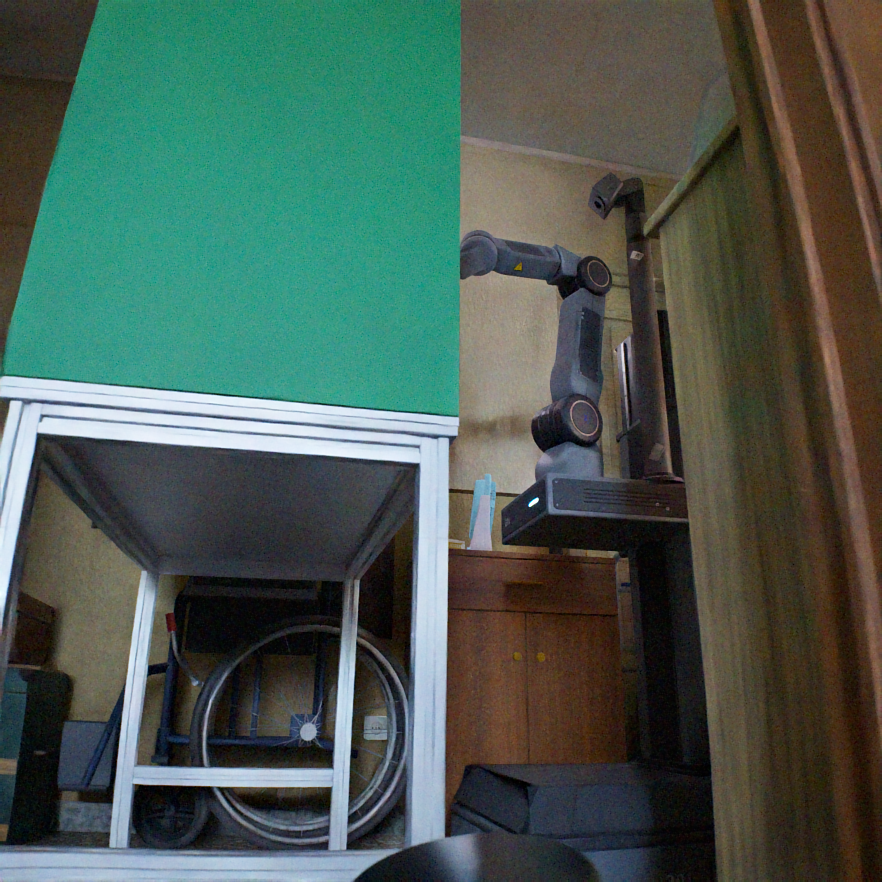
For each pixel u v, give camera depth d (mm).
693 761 1328
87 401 890
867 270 451
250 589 2044
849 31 503
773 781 583
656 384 1476
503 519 1598
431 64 1176
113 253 953
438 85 1164
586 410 1573
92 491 1156
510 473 2642
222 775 1729
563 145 3124
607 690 2121
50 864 733
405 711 1976
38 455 890
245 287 978
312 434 948
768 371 645
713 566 700
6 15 2491
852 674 433
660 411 1457
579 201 3124
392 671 2002
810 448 491
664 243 851
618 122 2991
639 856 1123
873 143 467
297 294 991
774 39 559
